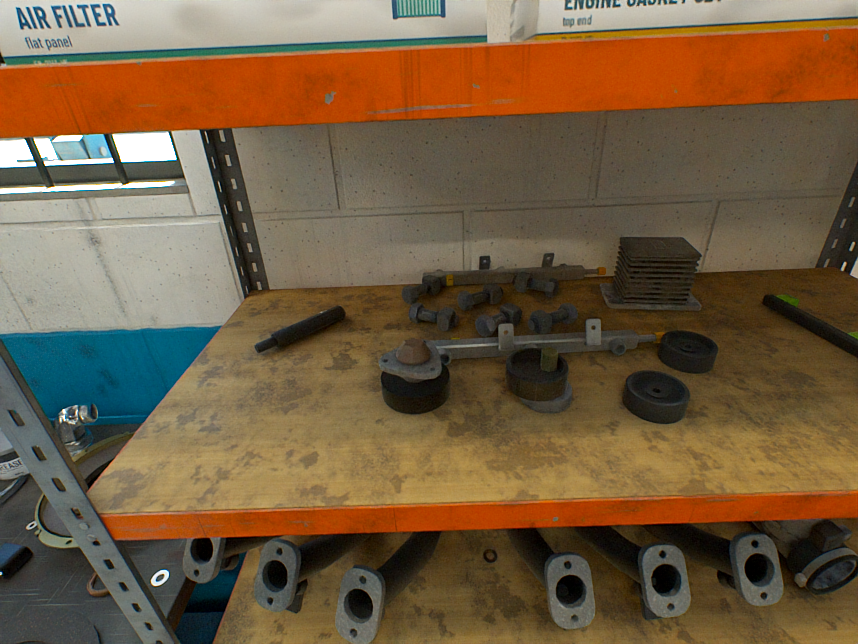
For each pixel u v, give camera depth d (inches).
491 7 26.13
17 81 9.54
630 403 19.80
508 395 21.29
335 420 20.24
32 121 9.91
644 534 30.84
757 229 32.66
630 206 31.81
